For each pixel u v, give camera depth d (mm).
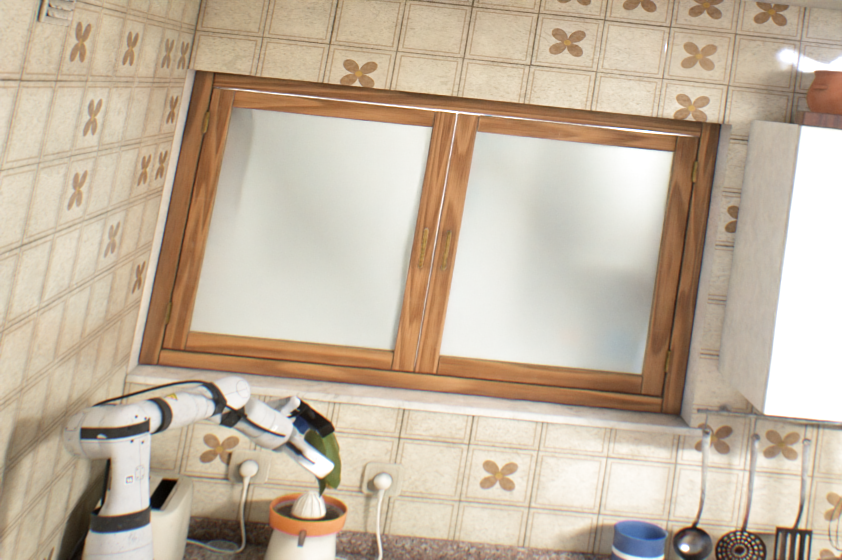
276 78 2665
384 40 2596
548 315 2645
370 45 2593
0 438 1697
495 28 2609
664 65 2615
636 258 2668
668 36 2623
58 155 1740
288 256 2637
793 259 2227
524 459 2499
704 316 2557
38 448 1906
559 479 2497
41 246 1734
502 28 2610
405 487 2482
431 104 2672
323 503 2330
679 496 2503
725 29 2630
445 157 2663
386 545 2447
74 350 2025
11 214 1576
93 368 2184
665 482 2505
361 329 2624
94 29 1813
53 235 1785
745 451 2520
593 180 2686
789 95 2618
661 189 2690
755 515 2504
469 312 2638
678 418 2581
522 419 2498
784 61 2627
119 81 2015
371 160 2671
